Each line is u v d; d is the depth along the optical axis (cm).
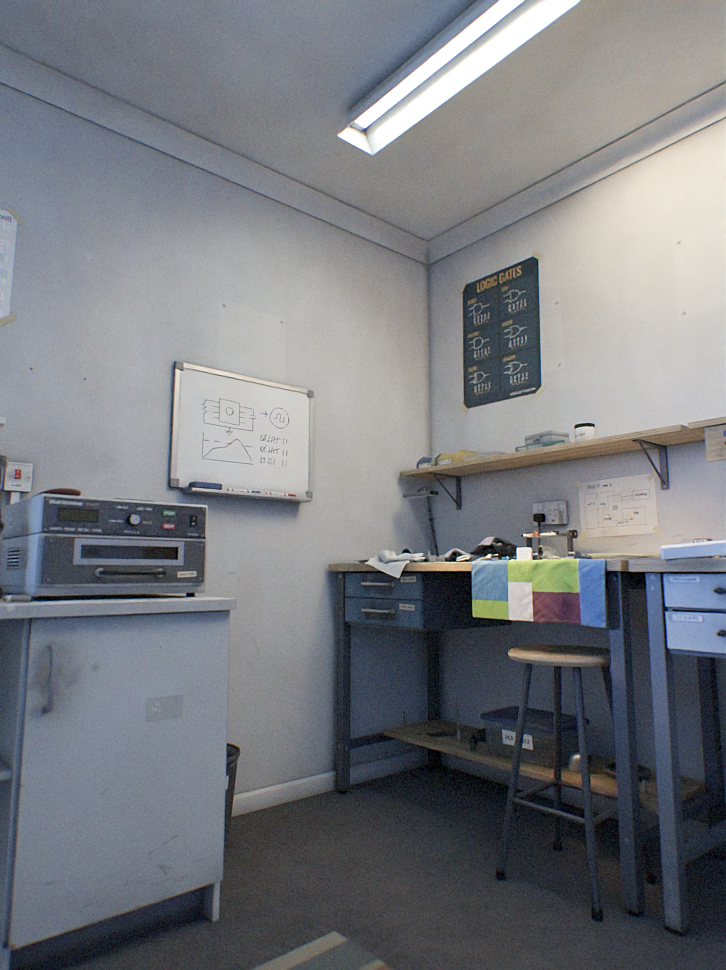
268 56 203.2
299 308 271.2
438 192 275.9
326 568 266.5
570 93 218.8
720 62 205.4
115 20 190.0
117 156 226.9
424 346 318.1
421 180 267.4
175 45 199.0
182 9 186.3
